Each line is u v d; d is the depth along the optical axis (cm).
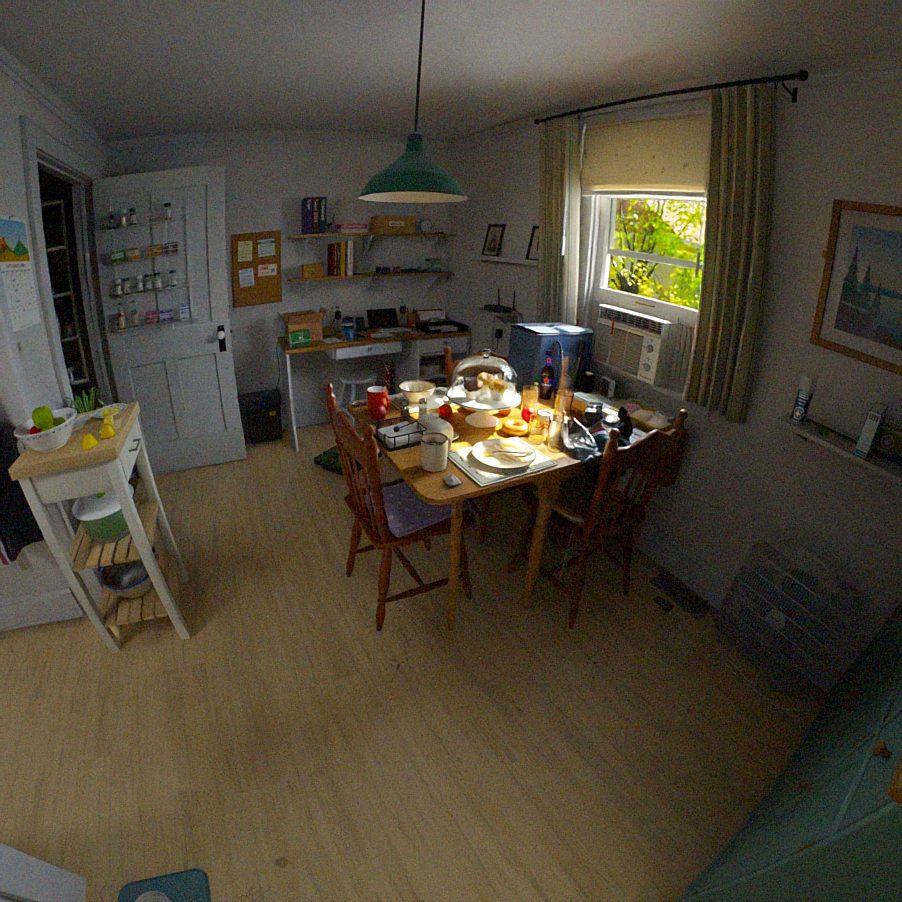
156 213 190.5
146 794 82.7
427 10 101.3
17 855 42.7
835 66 78.4
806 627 119.2
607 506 146.6
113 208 176.1
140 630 140.6
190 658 134.7
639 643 157.4
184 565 182.1
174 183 188.0
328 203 278.6
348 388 350.9
